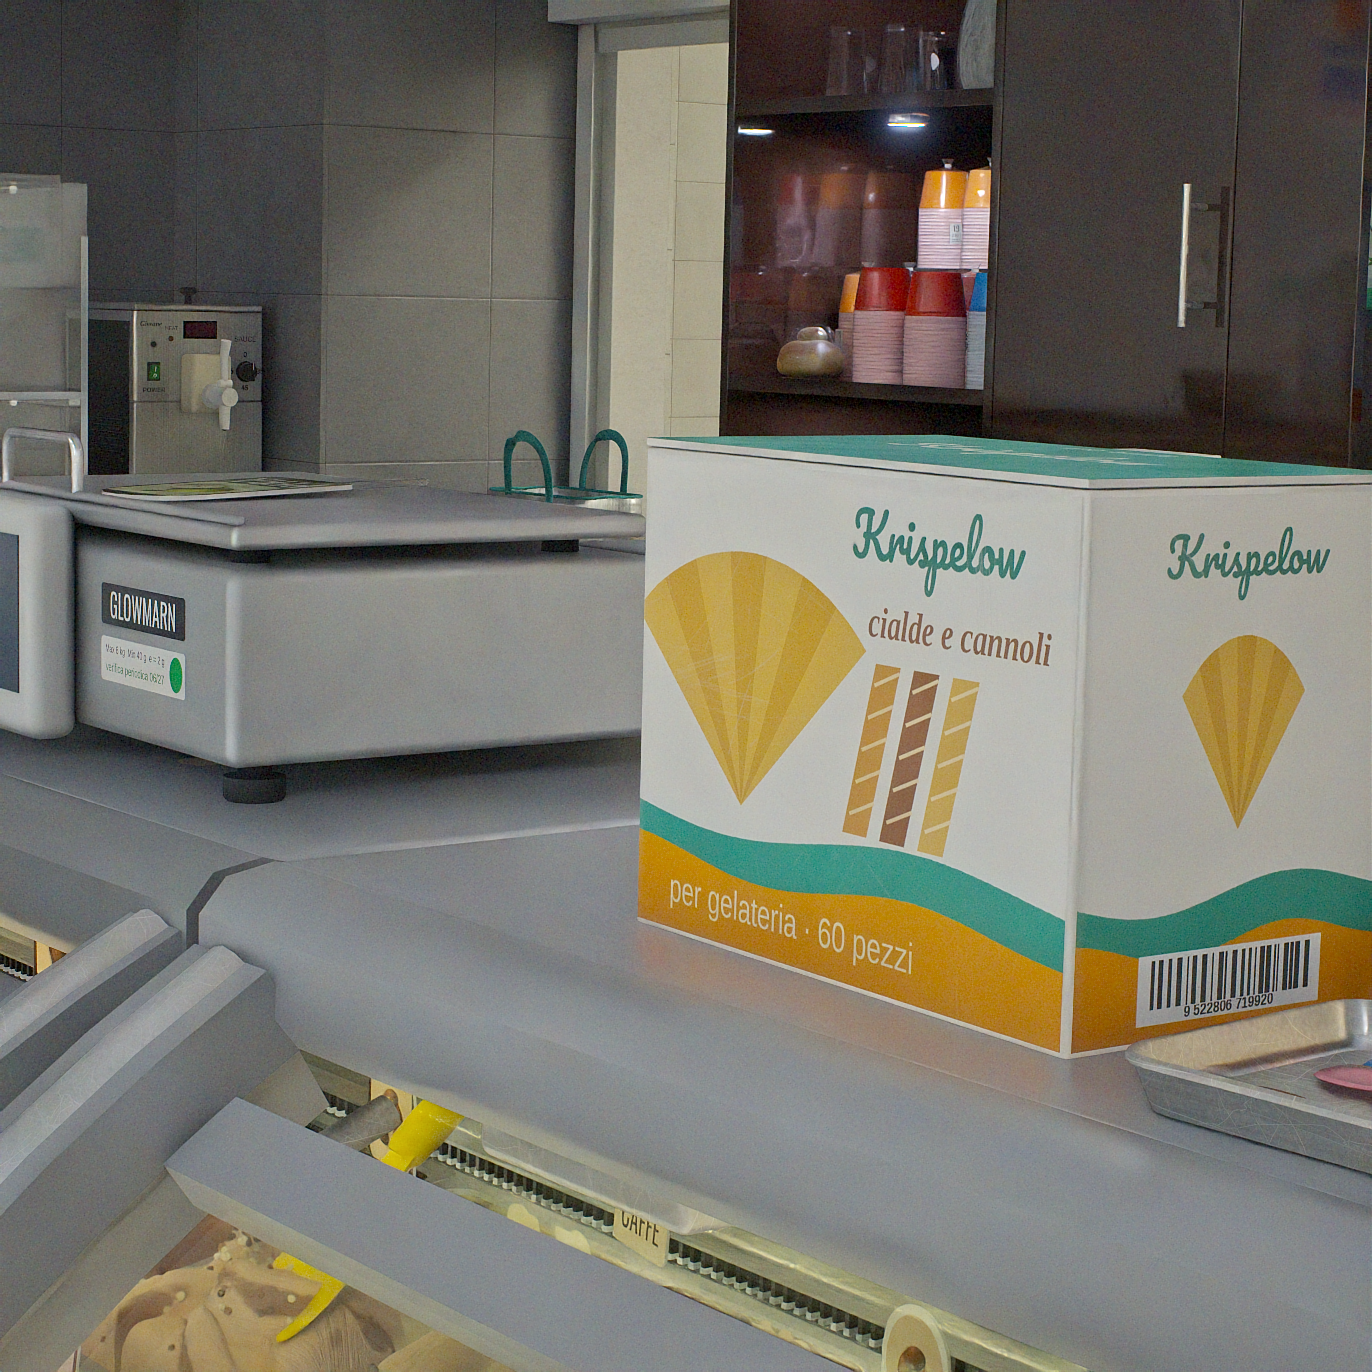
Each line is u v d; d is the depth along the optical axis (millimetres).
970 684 959
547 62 5727
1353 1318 750
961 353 4296
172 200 5900
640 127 5863
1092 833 927
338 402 5538
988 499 948
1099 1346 819
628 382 5914
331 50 5447
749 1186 936
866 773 1005
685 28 5503
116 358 5496
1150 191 3878
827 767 1022
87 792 1375
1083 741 921
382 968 1103
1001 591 945
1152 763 938
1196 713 946
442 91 5596
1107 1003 939
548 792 1406
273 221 5611
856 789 1010
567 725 1432
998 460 1000
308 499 1492
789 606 1035
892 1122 893
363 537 1358
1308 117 3666
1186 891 952
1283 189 3704
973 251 4605
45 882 1312
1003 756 948
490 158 5675
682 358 7936
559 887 1183
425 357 5639
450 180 5628
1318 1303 759
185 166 5862
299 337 5561
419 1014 1080
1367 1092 884
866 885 1008
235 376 5571
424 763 1482
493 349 5727
